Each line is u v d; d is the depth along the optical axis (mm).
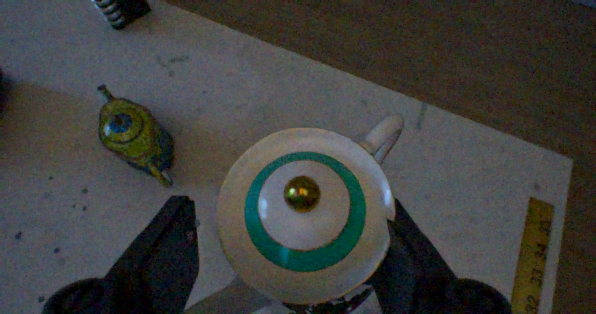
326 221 92
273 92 366
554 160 343
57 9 403
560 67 1483
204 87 367
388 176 333
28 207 314
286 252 93
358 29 1538
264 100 362
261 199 98
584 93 1435
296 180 87
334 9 1580
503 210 323
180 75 372
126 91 363
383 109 361
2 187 320
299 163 102
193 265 108
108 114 295
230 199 105
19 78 366
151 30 394
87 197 319
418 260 78
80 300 67
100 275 293
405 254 82
